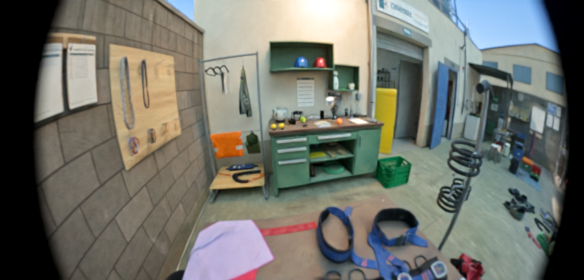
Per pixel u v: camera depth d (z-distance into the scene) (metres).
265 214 1.792
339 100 2.334
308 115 2.590
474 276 0.516
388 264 0.477
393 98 2.916
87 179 0.263
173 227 1.066
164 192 1.033
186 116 1.562
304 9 2.117
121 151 0.568
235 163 2.534
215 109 2.243
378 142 2.211
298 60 2.082
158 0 0.754
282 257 0.568
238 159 2.528
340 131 2.056
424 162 2.700
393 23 2.431
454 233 1.070
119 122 0.549
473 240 0.858
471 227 1.009
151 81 0.883
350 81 2.548
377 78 5.912
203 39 1.912
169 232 0.987
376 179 2.370
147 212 0.761
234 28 1.986
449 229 0.731
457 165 2.349
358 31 2.370
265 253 0.579
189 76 1.607
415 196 1.828
